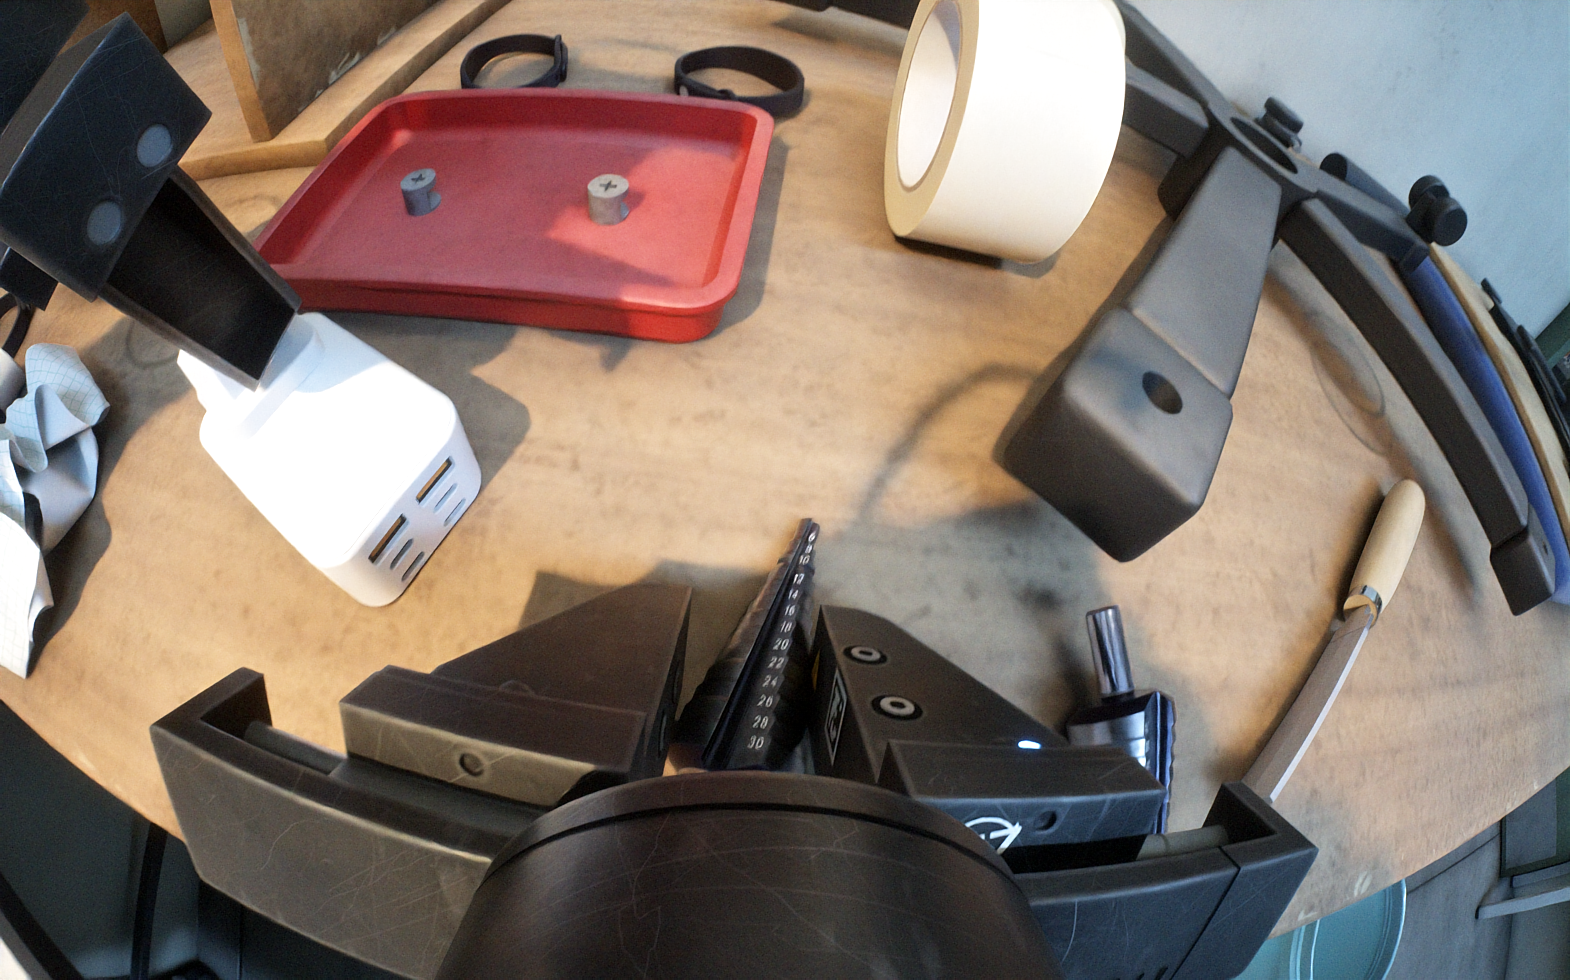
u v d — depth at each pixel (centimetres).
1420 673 18.5
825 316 21.2
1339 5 33.0
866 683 10.5
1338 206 27.3
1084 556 18.4
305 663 13.2
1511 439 27.4
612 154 23.6
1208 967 5.8
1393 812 15.2
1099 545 14.6
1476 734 17.5
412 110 22.1
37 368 10.9
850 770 8.9
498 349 18.6
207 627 12.8
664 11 33.5
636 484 17.2
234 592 13.5
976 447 19.6
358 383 13.6
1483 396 30.5
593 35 30.6
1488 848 83.0
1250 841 5.9
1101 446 12.7
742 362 19.7
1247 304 16.1
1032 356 22.0
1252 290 16.6
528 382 18.2
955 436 19.6
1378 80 38.0
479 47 25.8
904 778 6.5
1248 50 42.8
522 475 16.8
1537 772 16.8
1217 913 5.5
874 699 9.8
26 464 9.6
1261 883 5.5
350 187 20.8
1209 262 16.7
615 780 5.9
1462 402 19.0
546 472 16.9
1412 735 17.0
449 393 17.6
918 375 20.6
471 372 18.1
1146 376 13.4
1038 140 16.0
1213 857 5.7
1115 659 14.5
